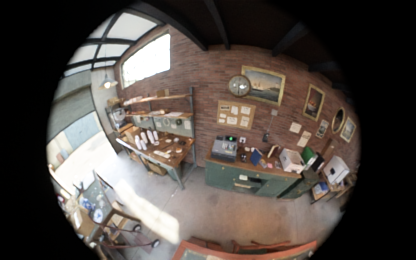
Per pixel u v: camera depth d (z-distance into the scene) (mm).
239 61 774
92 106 1129
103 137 3582
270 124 1073
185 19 232
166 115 1328
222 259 297
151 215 1104
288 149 1064
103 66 889
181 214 1223
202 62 928
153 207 1251
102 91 1315
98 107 1375
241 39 492
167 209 1271
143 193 1461
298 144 997
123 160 2203
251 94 972
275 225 820
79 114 751
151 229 872
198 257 326
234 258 289
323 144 692
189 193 1606
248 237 788
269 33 238
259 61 673
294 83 610
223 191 1642
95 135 3952
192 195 1571
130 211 1037
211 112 1345
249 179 1418
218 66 904
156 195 1484
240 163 1160
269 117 1041
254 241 666
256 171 1048
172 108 1543
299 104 717
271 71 668
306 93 573
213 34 475
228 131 1426
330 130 504
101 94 1322
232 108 1179
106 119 1791
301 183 818
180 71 1091
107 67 1053
